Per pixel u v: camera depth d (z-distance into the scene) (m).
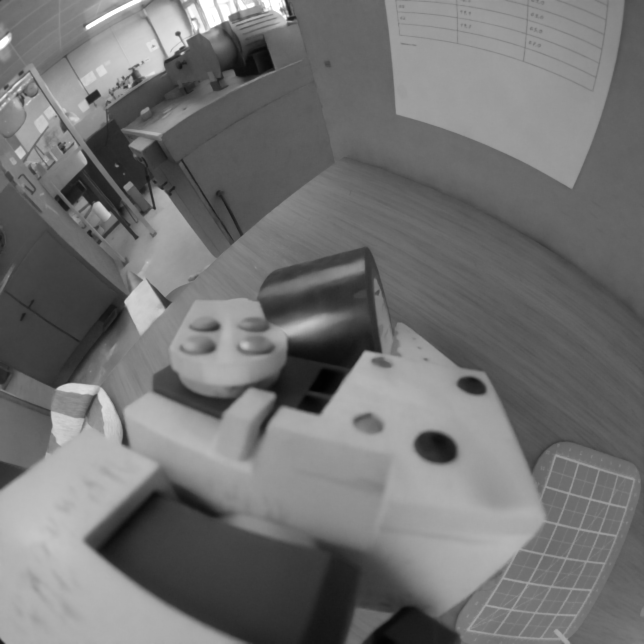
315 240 0.306
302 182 0.964
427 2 0.128
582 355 0.189
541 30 0.091
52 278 1.088
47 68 1.753
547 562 0.119
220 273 0.314
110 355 1.503
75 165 1.297
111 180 1.479
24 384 1.646
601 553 0.102
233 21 0.479
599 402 0.166
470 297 0.239
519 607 0.106
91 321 1.416
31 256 0.929
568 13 0.062
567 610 0.086
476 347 0.217
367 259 0.120
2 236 0.732
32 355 1.133
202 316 0.060
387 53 0.202
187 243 1.802
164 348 0.282
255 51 0.572
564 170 0.174
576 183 0.173
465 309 0.235
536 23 0.088
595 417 0.162
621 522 0.108
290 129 0.788
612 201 0.152
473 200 0.288
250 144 0.729
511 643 0.087
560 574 0.109
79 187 1.470
